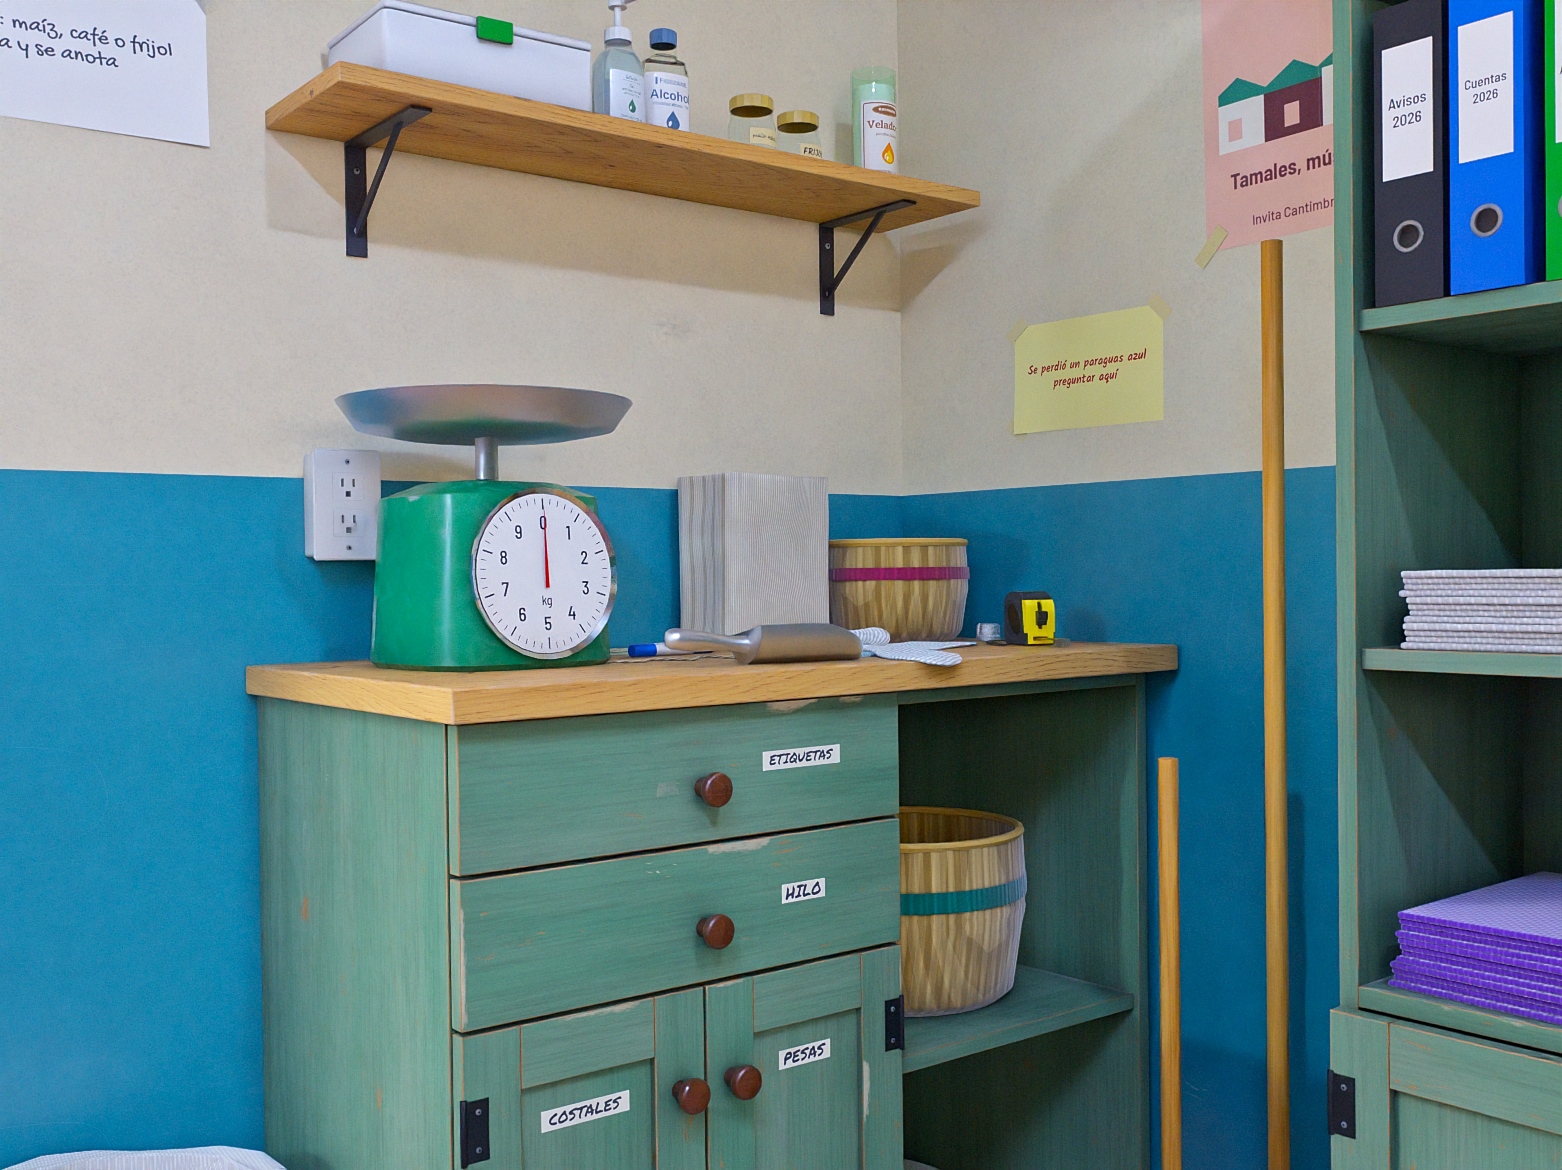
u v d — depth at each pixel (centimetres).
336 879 147.3
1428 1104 126.9
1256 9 173.9
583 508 153.6
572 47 166.7
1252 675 175.8
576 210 187.8
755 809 146.5
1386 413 135.4
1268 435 155.4
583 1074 135.8
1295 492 171.0
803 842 150.2
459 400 143.7
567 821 133.8
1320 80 167.8
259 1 163.8
